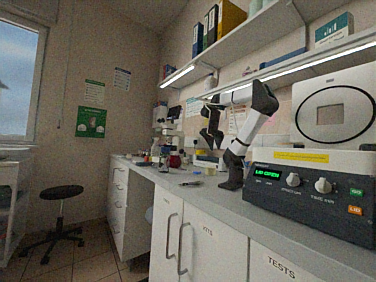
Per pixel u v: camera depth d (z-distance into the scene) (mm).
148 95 2311
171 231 619
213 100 738
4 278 1093
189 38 1772
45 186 1589
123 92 2089
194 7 1740
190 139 1510
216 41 1055
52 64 1644
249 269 351
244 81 827
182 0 1863
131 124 2146
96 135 1798
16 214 1451
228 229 395
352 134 509
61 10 1700
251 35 915
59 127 1590
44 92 1600
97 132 1805
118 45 2062
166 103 2083
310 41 792
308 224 301
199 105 1493
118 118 2042
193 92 1614
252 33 899
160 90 2333
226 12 1019
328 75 594
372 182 268
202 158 1105
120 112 2059
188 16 1833
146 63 2303
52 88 1639
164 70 1764
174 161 977
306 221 304
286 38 891
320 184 299
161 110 2010
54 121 1644
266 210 387
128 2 1926
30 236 1508
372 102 484
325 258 227
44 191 1379
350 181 289
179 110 1262
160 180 695
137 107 2203
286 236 275
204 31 1147
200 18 1624
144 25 2289
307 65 609
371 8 628
